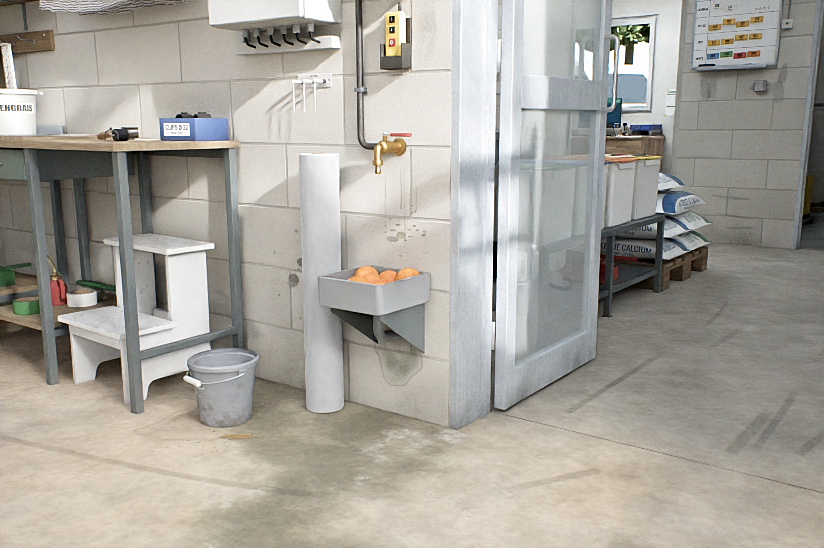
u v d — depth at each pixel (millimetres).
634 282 4020
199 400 2425
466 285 2346
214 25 2481
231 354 2559
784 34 5562
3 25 3514
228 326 2948
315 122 2535
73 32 3222
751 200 5853
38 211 2716
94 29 3137
